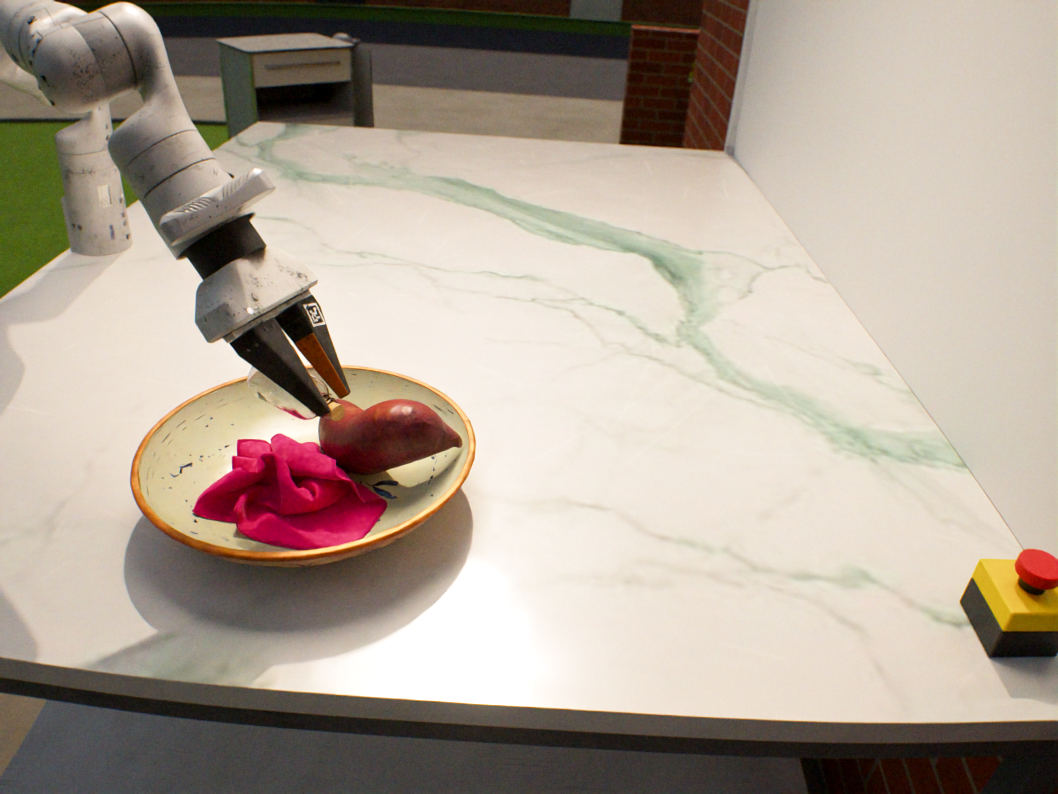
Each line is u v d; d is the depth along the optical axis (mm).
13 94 6511
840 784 1344
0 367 942
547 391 970
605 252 1406
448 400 818
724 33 2968
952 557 744
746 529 764
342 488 754
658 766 1179
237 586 661
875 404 989
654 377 1016
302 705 584
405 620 639
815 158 1450
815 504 804
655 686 598
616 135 5964
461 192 1666
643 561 716
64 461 791
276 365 622
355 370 865
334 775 1134
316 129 2074
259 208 1499
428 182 1714
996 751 616
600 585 686
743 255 1431
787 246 1487
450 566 695
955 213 934
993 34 844
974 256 887
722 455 871
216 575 670
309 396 644
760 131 1840
